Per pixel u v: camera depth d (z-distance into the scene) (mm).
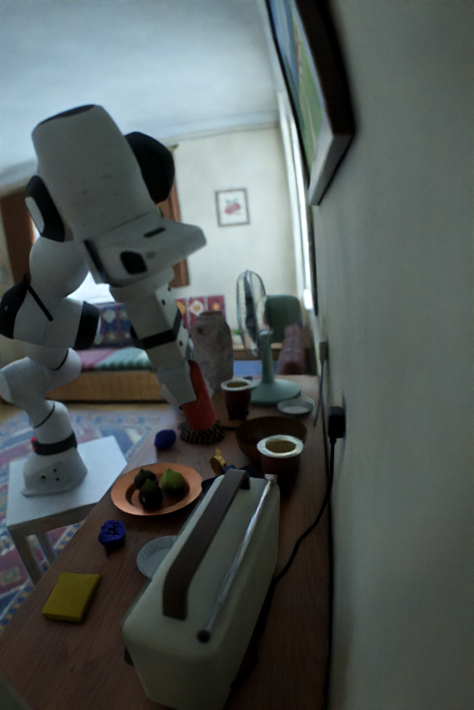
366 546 301
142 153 367
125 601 554
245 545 396
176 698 353
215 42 1456
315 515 678
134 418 3269
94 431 3128
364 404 354
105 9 1050
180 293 3705
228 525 445
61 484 1123
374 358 298
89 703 398
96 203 303
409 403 194
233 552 403
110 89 1966
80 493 1086
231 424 1067
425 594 140
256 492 496
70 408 3703
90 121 266
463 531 111
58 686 421
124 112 2437
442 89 83
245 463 876
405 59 103
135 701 399
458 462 122
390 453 239
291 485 728
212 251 3430
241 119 2747
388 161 178
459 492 119
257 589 441
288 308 1073
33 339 728
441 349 140
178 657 306
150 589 371
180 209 3325
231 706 380
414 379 183
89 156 277
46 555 1453
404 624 162
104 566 629
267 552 474
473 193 87
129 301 366
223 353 1251
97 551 665
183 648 304
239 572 378
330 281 703
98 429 3155
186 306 3581
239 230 3269
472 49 54
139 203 316
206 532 382
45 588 589
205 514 408
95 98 2073
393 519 218
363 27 139
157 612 341
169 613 333
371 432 314
